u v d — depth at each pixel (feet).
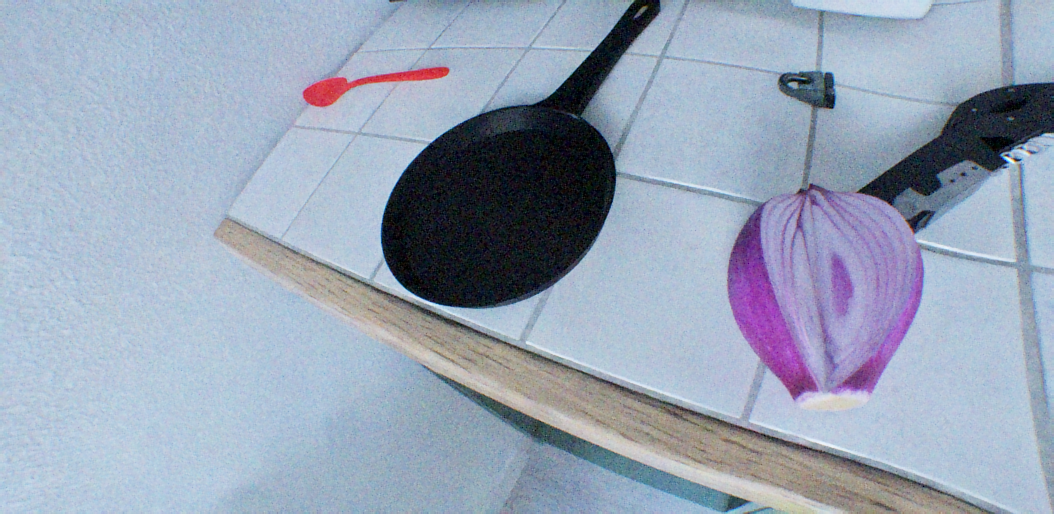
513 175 0.865
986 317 0.468
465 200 0.871
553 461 3.385
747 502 1.502
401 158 1.018
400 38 1.358
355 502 1.958
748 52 0.860
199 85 1.044
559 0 1.181
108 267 0.935
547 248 0.756
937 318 0.490
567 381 0.637
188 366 1.185
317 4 1.278
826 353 0.411
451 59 1.179
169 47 0.940
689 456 0.530
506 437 3.127
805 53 0.811
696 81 0.860
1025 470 0.392
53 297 0.845
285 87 1.282
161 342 1.098
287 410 1.552
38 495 0.903
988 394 0.430
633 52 0.968
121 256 0.961
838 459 0.458
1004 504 0.384
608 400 0.604
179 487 1.187
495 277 0.759
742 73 0.834
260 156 1.275
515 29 1.162
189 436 1.207
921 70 0.695
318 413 1.686
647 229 0.725
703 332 0.611
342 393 1.778
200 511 1.260
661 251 0.697
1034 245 0.491
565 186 0.811
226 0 1.027
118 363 0.991
